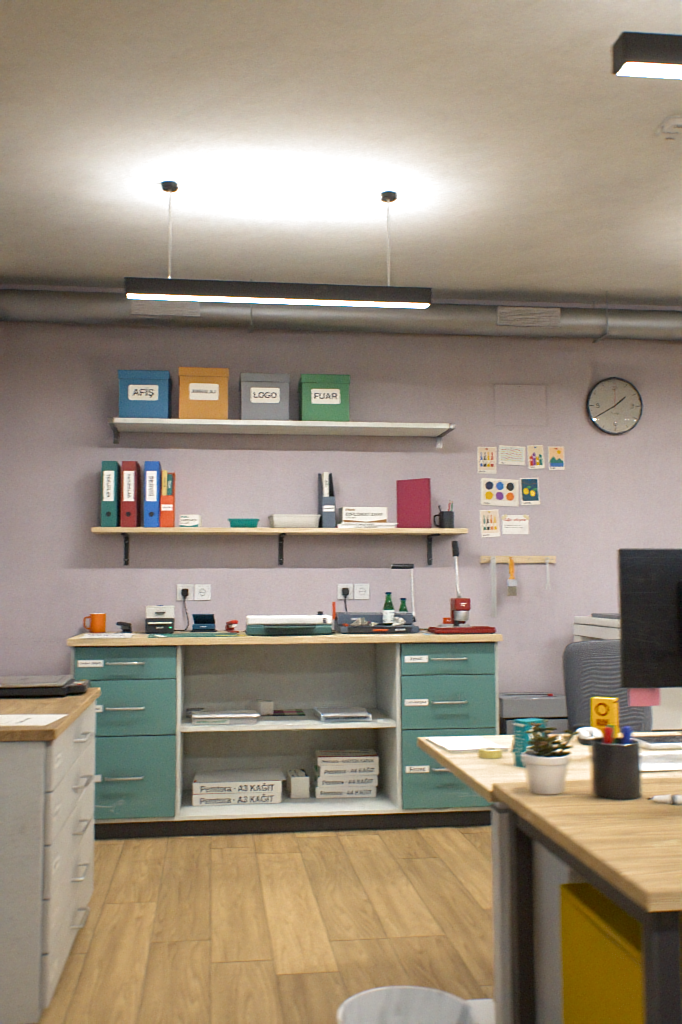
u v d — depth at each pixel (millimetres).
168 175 3714
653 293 5250
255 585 5093
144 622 5010
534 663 5248
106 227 4251
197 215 4115
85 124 3304
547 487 5328
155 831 4411
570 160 3597
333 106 3183
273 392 4894
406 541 5209
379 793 4841
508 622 5246
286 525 4929
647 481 5401
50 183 3787
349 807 4541
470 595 5231
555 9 2656
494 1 2618
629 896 1320
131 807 4339
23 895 2411
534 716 4920
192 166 3634
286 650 5055
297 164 3619
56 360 5051
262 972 2870
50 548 4979
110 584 5002
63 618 4962
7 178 3741
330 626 4556
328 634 4628
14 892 2408
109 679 4367
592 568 5326
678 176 3745
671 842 1508
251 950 3041
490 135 3393
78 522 5005
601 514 5355
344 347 5244
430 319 5092
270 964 2929
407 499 5113
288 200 3957
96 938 3152
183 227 4252
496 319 5134
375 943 3096
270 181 3770
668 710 4568
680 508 5414
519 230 4303
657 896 1267
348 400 4931
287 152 3519
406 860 4017
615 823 1626
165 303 4911
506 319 5127
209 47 2834
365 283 5050
